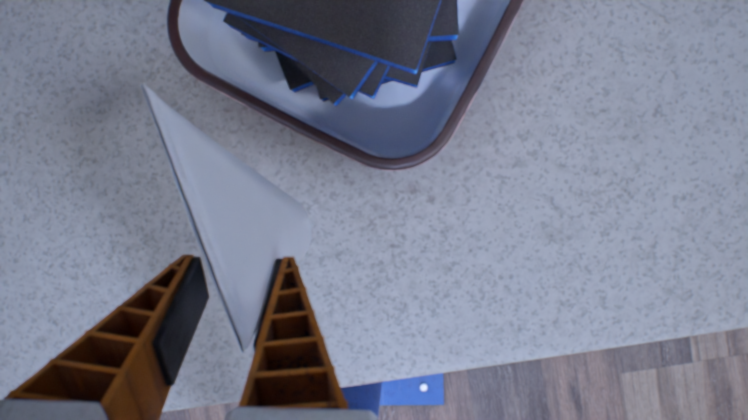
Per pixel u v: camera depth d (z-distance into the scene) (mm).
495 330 391
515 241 386
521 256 387
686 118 373
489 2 367
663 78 373
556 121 380
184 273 139
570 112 379
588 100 377
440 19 307
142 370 115
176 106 397
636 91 375
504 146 383
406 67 275
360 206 392
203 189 119
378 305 396
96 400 114
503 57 379
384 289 395
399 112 376
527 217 385
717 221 376
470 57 366
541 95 379
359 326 398
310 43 288
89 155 404
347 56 287
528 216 385
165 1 393
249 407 97
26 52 403
